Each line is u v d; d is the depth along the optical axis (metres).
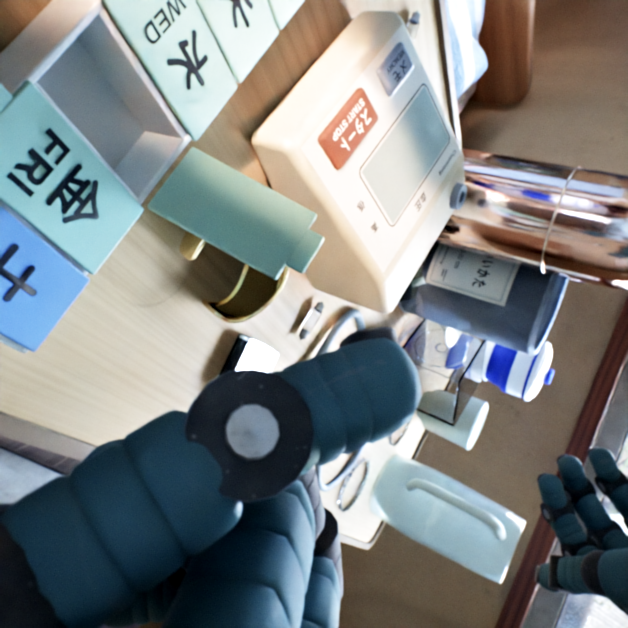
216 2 0.196
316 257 0.331
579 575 0.226
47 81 0.182
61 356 0.226
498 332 0.472
